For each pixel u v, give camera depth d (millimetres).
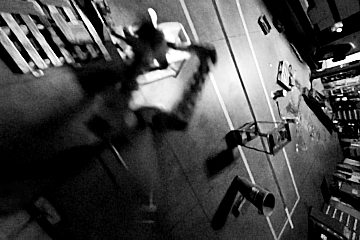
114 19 1571
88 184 1384
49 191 1234
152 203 75
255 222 2806
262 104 3119
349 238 3441
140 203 69
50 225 1228
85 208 1364
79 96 1374
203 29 2275
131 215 59
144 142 210
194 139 2091
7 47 1057
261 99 3105
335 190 5287
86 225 60
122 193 68
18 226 1059
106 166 1447
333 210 4625
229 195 2440
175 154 1911
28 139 1178
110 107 367
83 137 1378
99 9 1285
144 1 1766
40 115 1223
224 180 2390
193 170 2058
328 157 5481
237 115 2643
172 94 1924
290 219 3590
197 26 2211
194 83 524
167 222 1809
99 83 1469
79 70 1383
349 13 3016
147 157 139
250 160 2801
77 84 1370
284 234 3404
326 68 5323
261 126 3062
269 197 2037
